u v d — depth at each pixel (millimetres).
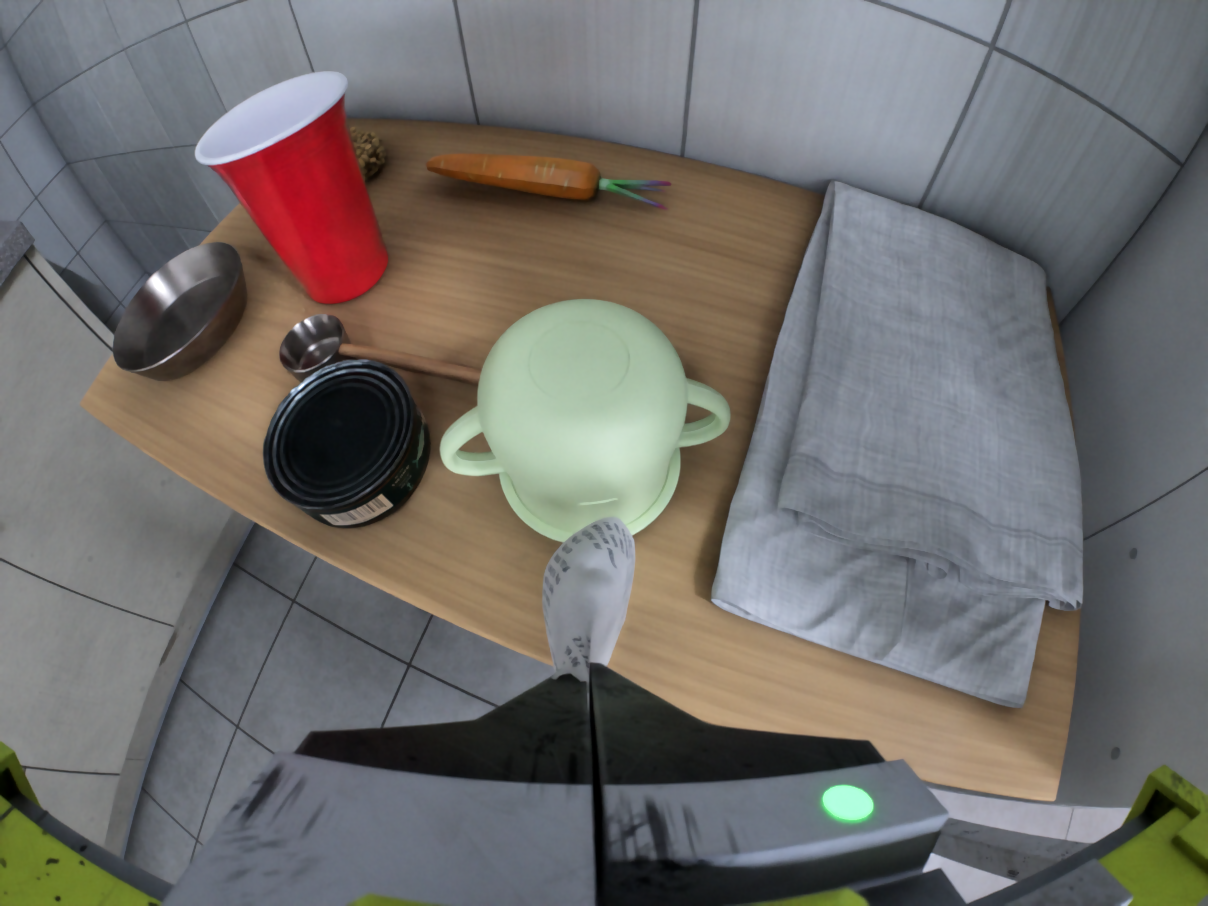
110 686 691
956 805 846
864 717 210
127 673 737
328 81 230
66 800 536
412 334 305
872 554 237
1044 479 246
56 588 561
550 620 135
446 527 252
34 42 308
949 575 234
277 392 289
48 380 492
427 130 418
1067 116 226
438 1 318
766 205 361
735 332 305
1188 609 168
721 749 62
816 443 254
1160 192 221
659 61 327
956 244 327
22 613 486
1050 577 215
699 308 313
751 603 226
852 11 243
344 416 246
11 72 349
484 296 318
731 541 236
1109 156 229
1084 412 315
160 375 280
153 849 748
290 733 921
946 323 297
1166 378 223
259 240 357
